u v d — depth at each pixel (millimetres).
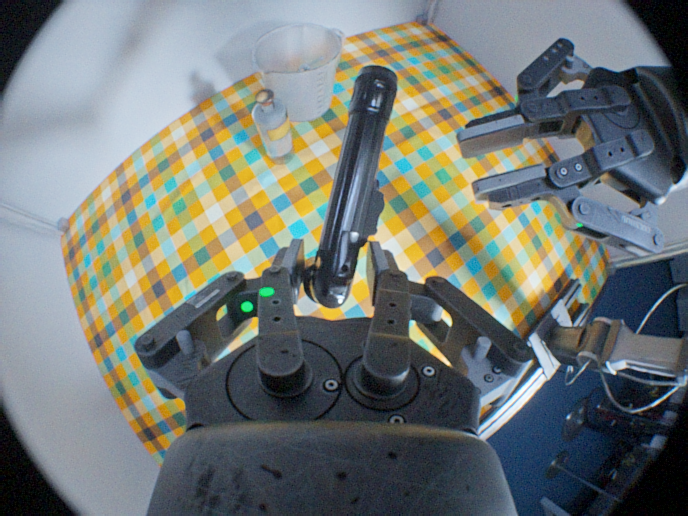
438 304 103
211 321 90
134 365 404
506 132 106
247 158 491
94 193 459
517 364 67
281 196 481
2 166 167
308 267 157
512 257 488
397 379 58
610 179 81
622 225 71
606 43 219
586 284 491
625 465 975
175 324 77
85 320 407
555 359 415
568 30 284
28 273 280
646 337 200
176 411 396
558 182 90
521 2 328
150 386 400
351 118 141
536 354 421
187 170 480
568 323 434
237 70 493
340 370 68
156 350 65
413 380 65
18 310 217
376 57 559
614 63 235
